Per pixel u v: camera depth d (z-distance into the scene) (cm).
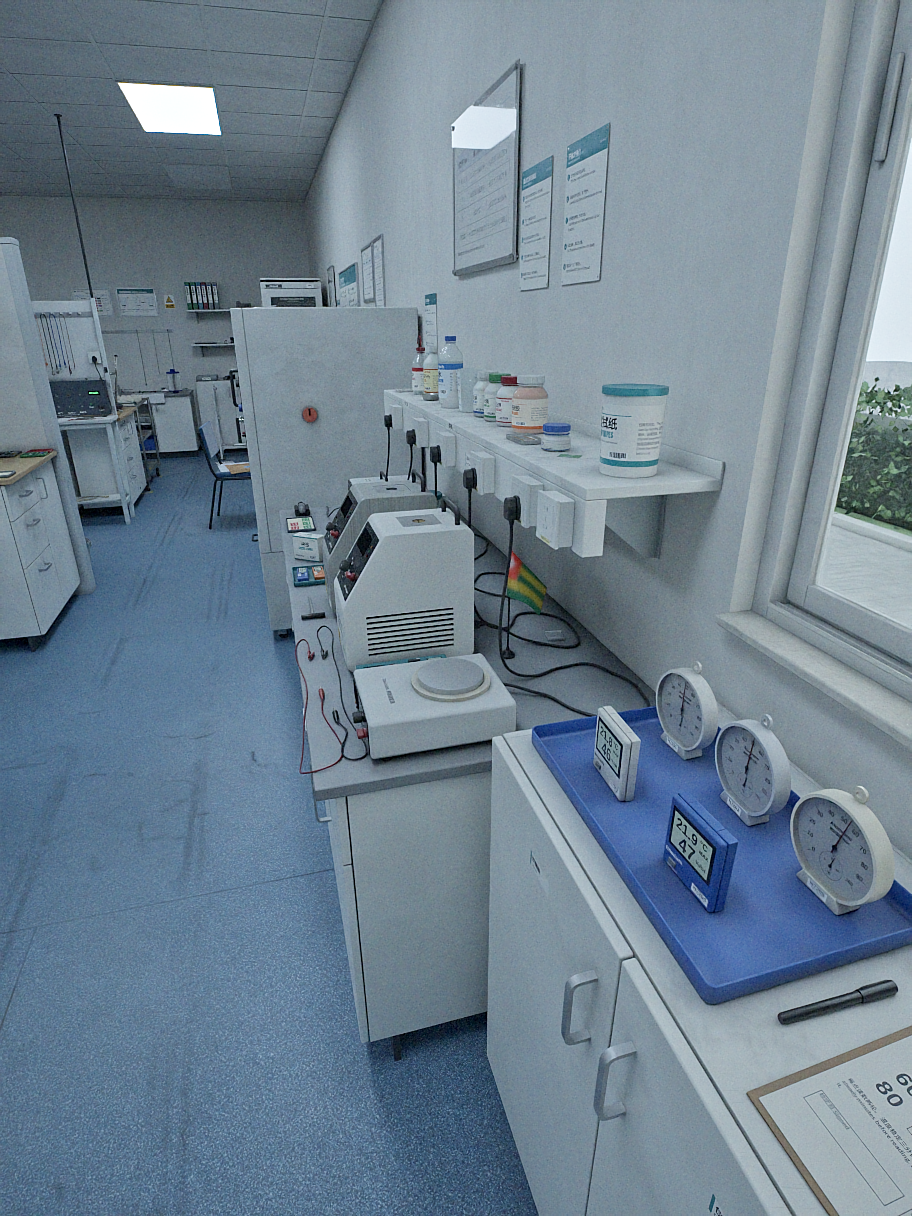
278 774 249.8
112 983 169.5
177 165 625.7
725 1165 56.7
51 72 394.4
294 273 859.6
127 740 270.8
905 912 77.4
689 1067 62.0
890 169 87.0
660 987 69.6
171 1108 141.8
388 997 142.2
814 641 105.8
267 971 172.9
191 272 828.5
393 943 136.4
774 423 106.3
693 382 120.9
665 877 83.3
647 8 120.1
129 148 568.3
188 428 845.4
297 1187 128.4
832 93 88.8
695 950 73.4
